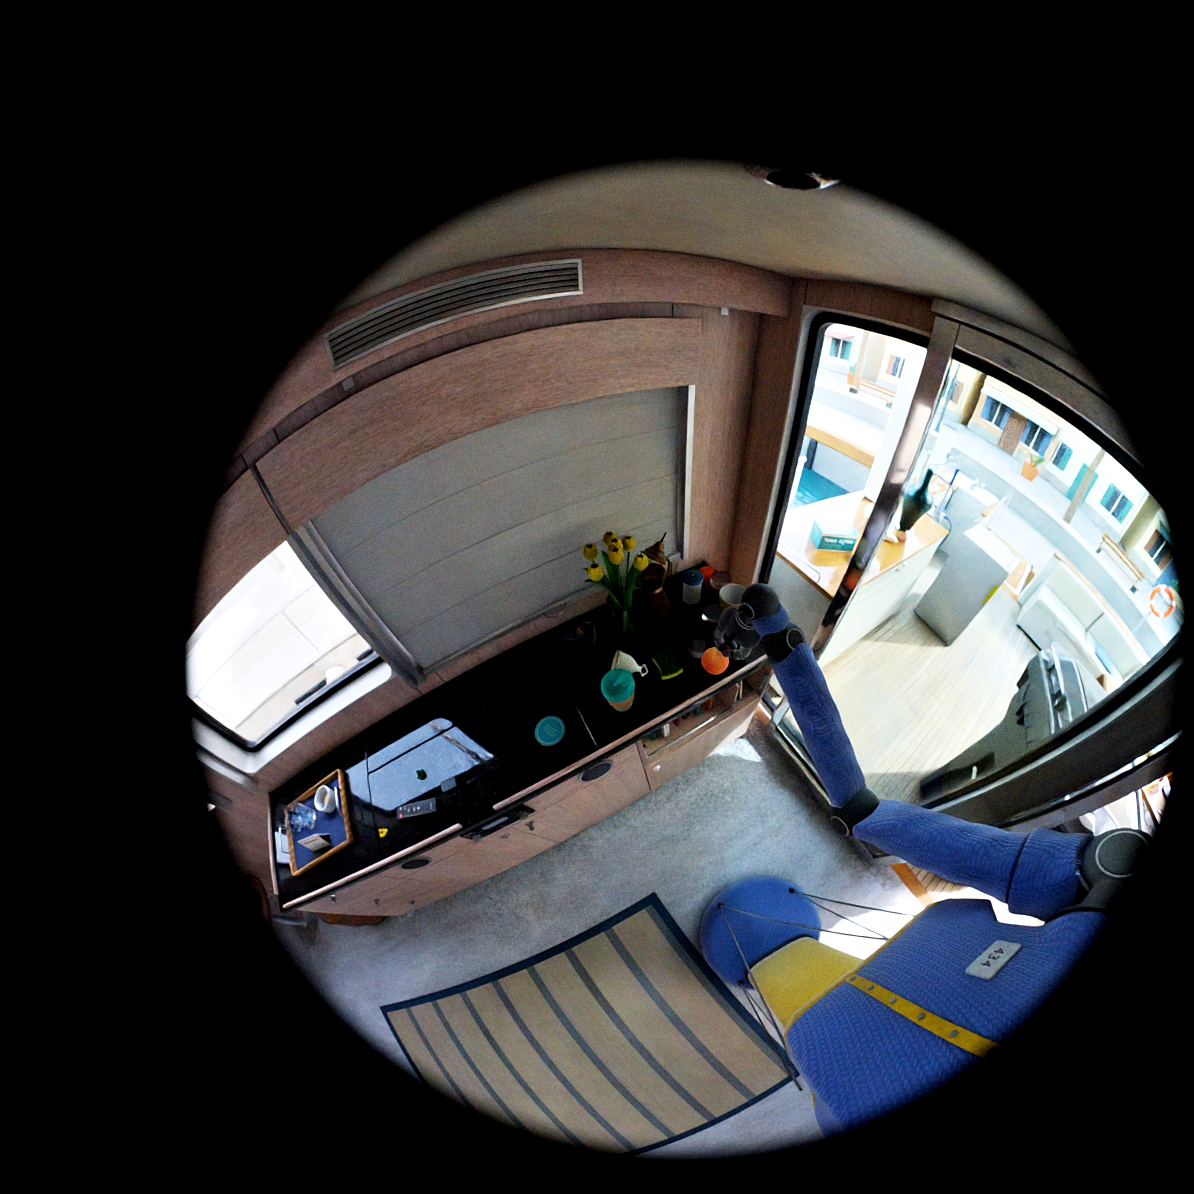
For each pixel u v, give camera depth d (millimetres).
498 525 742
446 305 263
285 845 524
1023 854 258
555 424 640
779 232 217
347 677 772
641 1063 799
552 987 1009
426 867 792
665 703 975
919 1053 125
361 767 768
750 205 148
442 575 728
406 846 659
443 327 293
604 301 405
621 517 955
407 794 748
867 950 1120
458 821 730
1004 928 211
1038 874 220
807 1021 274
